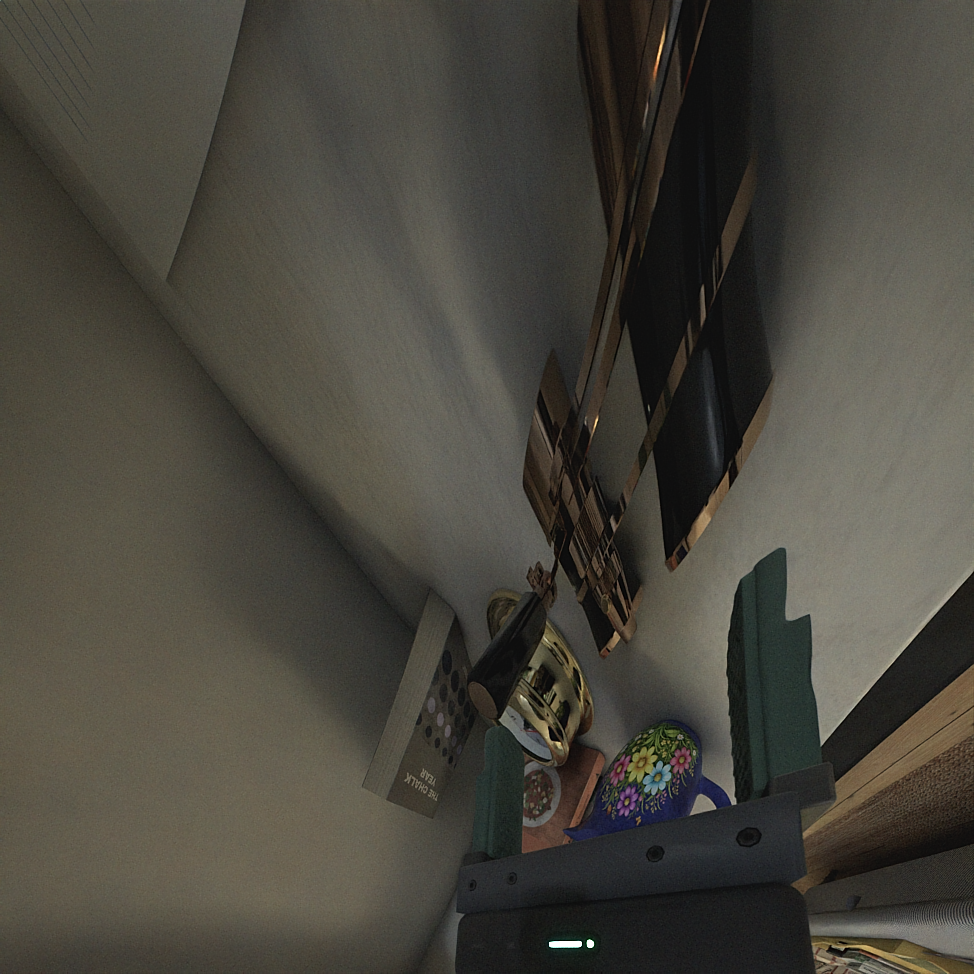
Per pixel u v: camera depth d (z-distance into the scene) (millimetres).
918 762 819
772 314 82
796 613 118
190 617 209
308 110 105
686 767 188
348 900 367
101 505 185
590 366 82
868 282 76
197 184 132
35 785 202
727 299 74
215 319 165
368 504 191
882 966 1235
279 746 258
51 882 221
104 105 135
